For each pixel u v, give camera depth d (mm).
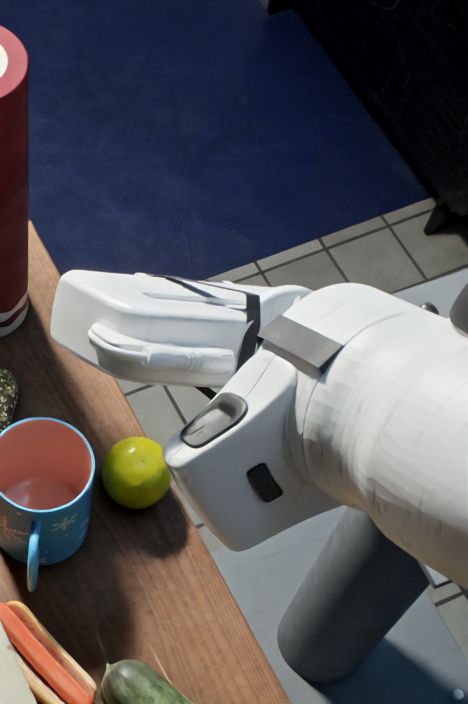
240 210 2441
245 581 2051
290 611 1908
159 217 2425
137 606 1077
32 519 997
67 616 1070
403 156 2523
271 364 484
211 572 1095
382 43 2332
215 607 1080
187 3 2706
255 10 2704
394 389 431
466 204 2264
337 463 459
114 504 1123
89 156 2492
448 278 1345
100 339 505
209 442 485
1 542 1082
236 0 2716
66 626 1066
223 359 508
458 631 2038
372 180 2490
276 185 2475
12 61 927
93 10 2685
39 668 1015
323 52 2653
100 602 1077
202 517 509
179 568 1096
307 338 474
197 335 517
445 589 2073
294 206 2451
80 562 1095
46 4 2688
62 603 1076
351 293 489
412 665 1994
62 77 2590
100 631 1065
